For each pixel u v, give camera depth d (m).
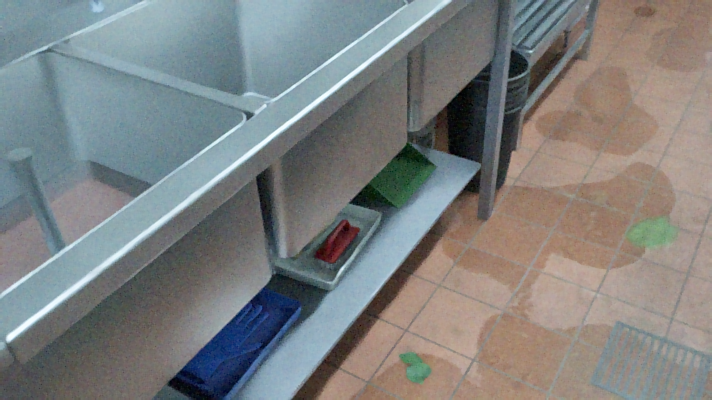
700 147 2.490
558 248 2.090
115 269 0.774
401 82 1.410
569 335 1.819
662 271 1.996
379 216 1.845
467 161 2.103
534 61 2.324
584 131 2.605
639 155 2.465
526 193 2.314
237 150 0.935
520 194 2.311
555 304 1.909
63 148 1.318
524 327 1.847
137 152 1.244
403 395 1.688
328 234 1.848
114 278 0.777
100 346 0.887
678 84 2.861
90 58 1.182
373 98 1.325
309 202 1.236
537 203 2.269
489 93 1.940
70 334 0.836
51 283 0.740
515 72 2.213
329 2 1.454
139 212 0.833
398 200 1.957
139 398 0.989
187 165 0.910
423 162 2.101
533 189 2.330
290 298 1.614
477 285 1.978
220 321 1.107
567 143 2.545
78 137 1.324
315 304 1.650
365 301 1.651
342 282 1.706
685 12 3.432
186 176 0.890
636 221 2.177
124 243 0.788
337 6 1.448
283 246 1.228
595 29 3.320
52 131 1.285
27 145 1.249
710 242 2.086
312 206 1.250
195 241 0.988
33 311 0.708
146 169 1.260
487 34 1.755
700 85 2.847
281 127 0.979
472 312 1.896
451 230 2.177
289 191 1.167
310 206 1.243
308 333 1.578
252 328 1.584
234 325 1.593
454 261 2.062
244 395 1.449
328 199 1.294
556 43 3.217
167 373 1.028
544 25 2.383
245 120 1.007
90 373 0.887
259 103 1.036
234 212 1.048
